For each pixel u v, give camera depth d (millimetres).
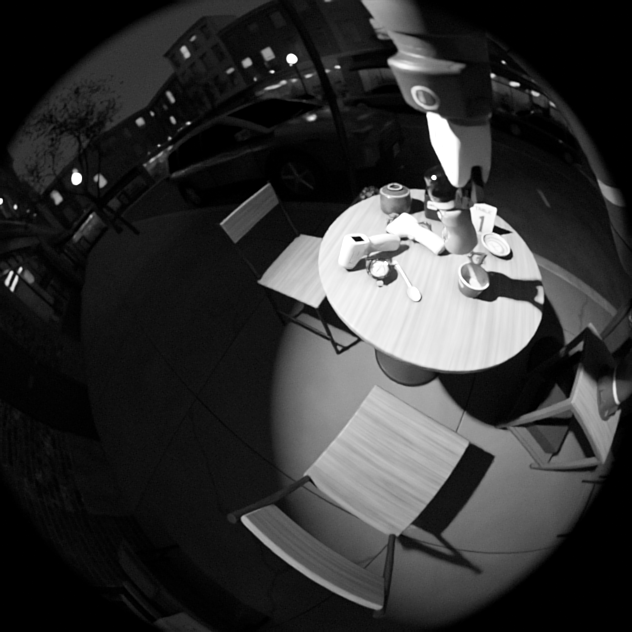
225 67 7671
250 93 10167
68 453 840
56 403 1152
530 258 368
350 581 158
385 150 1754
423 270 473
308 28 3663
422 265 482
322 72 621
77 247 13156
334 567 196
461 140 111
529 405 567
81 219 13396
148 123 13982
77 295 4754
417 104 94
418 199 623
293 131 1705
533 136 2075
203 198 3442
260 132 1814
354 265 528
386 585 147
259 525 248
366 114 1619
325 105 2323
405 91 89
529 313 315
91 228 16387
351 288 513
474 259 438
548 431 391
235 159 2294
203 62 7006
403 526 371
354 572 189
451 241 305
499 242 420
